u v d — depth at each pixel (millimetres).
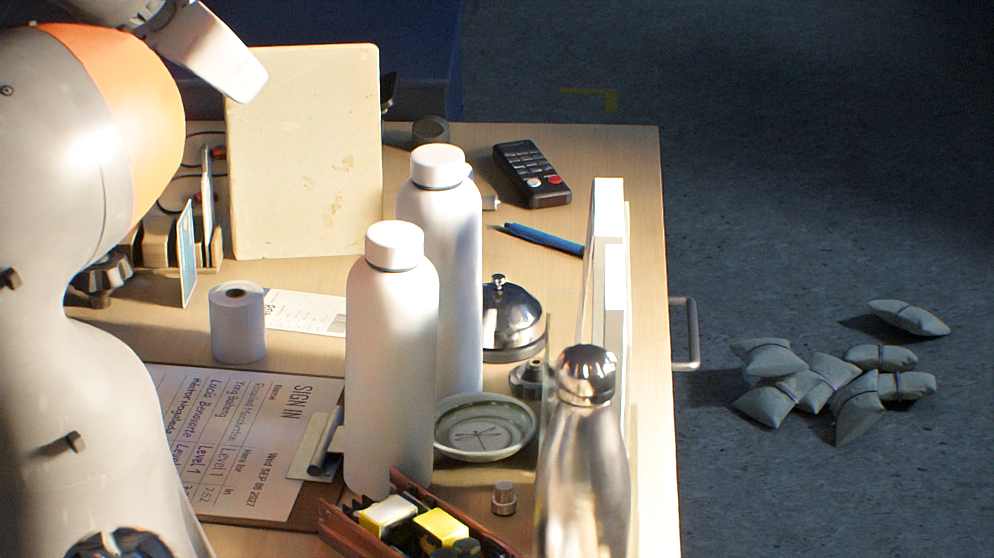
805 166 4485
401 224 1701
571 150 2324
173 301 2062
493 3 5248
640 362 1958
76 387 1487
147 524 1567
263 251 2124
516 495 1786
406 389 1724
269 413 1887
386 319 1689
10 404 1466
